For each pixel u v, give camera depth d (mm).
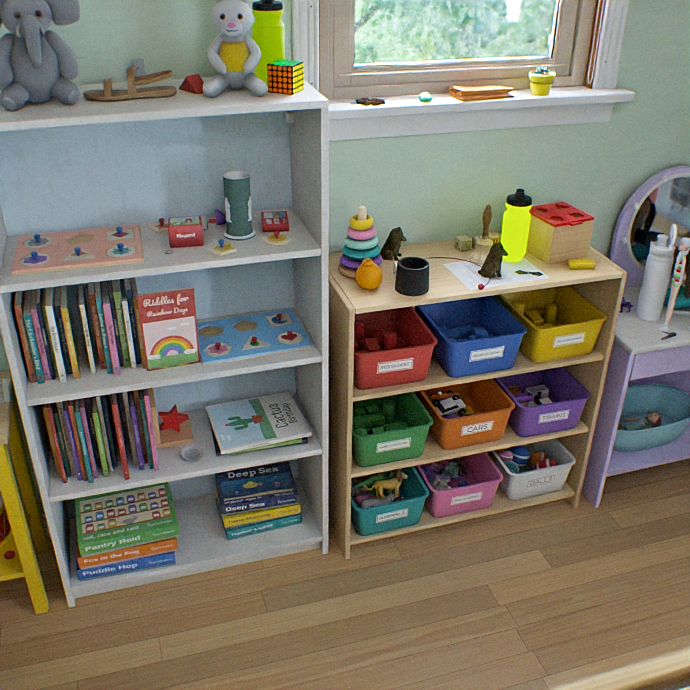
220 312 2223
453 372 2173
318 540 2373
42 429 2091
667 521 2540
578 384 2417
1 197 1892
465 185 2286
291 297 2267
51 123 1571
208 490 2522
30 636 2120
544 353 2241
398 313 2345
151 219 2032
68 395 1886
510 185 2331
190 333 1964
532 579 2324
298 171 2004
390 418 2422
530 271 2154
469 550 2424
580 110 2259
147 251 1870
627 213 2453
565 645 2121
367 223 2053
